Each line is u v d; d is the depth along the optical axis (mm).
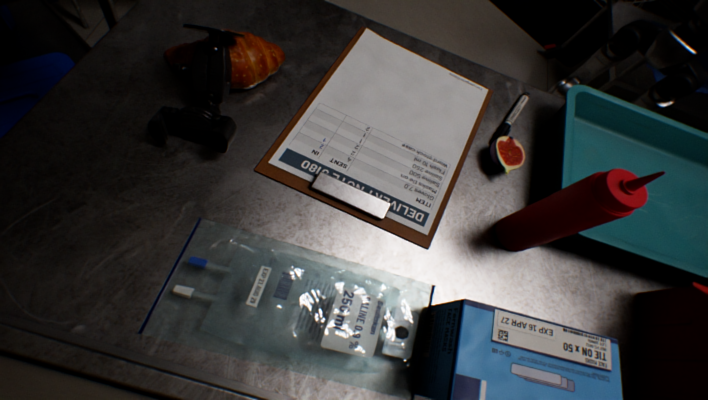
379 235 470
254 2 573
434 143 543
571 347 379
